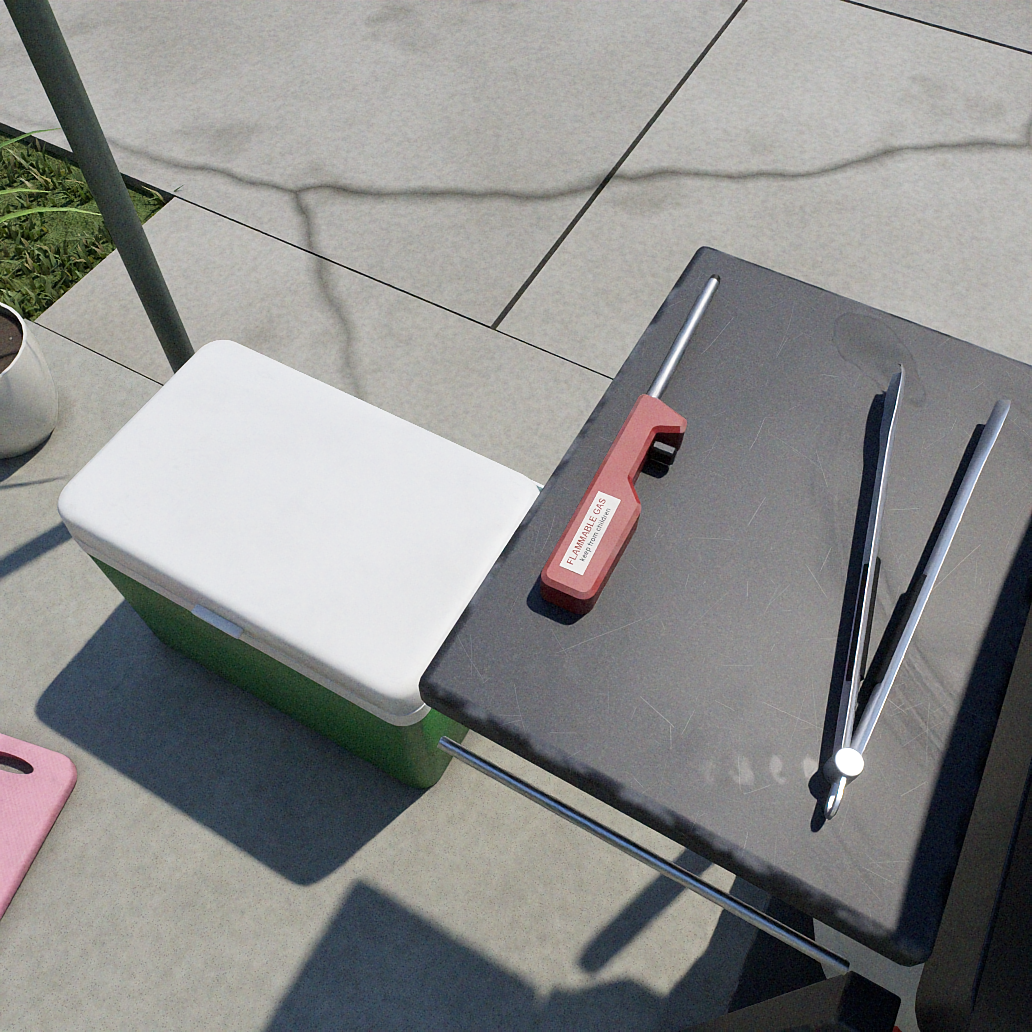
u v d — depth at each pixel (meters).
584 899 1.237
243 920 1.221
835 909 0.438
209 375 1.229
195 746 1.346
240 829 1.284
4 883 1.218
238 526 1.104
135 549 1.088
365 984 1.181
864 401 0.601
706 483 0.566
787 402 0.600
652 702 0.491
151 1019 1.159
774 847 0.451
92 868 1.255
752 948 1.074
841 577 0.532
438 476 1.144
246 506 1.119
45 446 1.634
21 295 1.868
